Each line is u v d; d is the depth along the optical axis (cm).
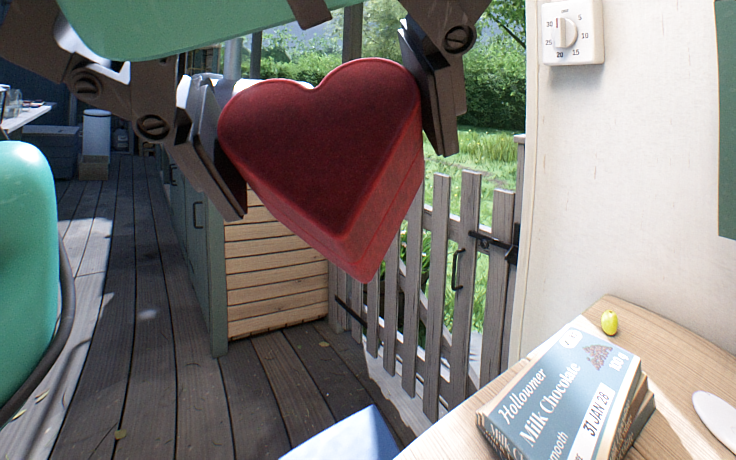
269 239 148.0
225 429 100.0
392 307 120.8
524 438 22.8
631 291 42.1
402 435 99.3
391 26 1861.4
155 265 188.0
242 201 12.1
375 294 129.7
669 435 26.3
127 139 439.9
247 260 140.9
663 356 32.8
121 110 10.0
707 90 40.1
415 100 12.5
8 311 22.5
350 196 10.1
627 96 48.9
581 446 22.5
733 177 27.3
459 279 99.8
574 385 26.7
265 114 12.4
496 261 91.3
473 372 92.6
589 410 24.7
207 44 9.1
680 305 37.4
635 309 40.0
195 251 158.7
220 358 125.4
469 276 97.2
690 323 36.4
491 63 1296.3
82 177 308.1
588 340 31.7
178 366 120.1
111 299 152.6
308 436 98.5
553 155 56.8
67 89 428.7
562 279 50.5
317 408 107.2
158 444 96.9
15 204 24.4
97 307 146.7
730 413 27.6
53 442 99.8
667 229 40.5
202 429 100.0
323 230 9.4
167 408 105.6
